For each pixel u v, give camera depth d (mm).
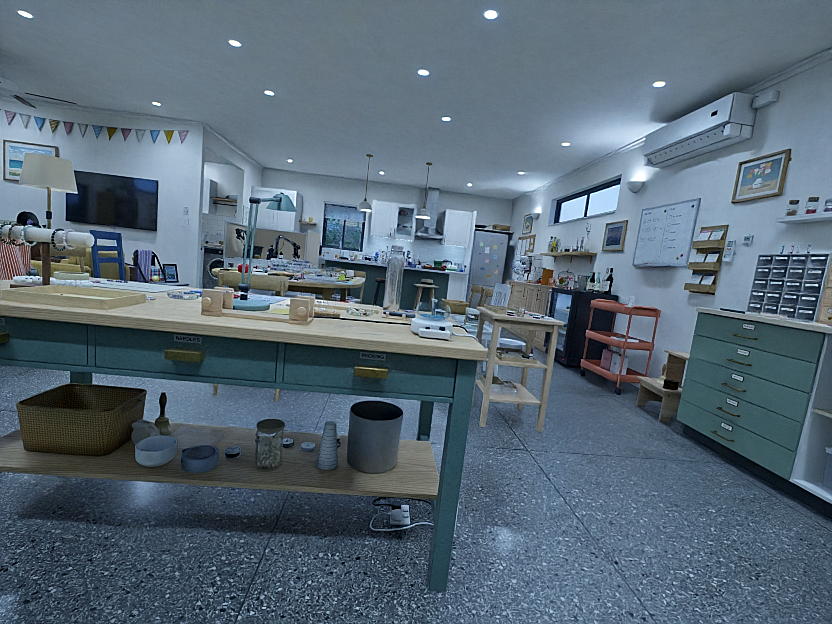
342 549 1320
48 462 1243
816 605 1297
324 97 4159
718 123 3015
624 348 3537
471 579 1254
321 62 3399
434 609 1128
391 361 1090
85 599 1030
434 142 5262
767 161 2809
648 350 3598
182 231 5709
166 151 5550
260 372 1065
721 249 3130
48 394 1389
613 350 4457
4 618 953
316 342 1042
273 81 3898
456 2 2431
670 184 3803
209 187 7645
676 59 2753
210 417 2195
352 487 1305
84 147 5460
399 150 5829
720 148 3237
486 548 1404
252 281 2395
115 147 5491
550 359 2473
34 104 5330
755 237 2859
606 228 4823
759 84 2897
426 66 3266
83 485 1488
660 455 2372
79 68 4085
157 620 998
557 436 2487
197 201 5671
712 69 2820
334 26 2837
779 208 2700
